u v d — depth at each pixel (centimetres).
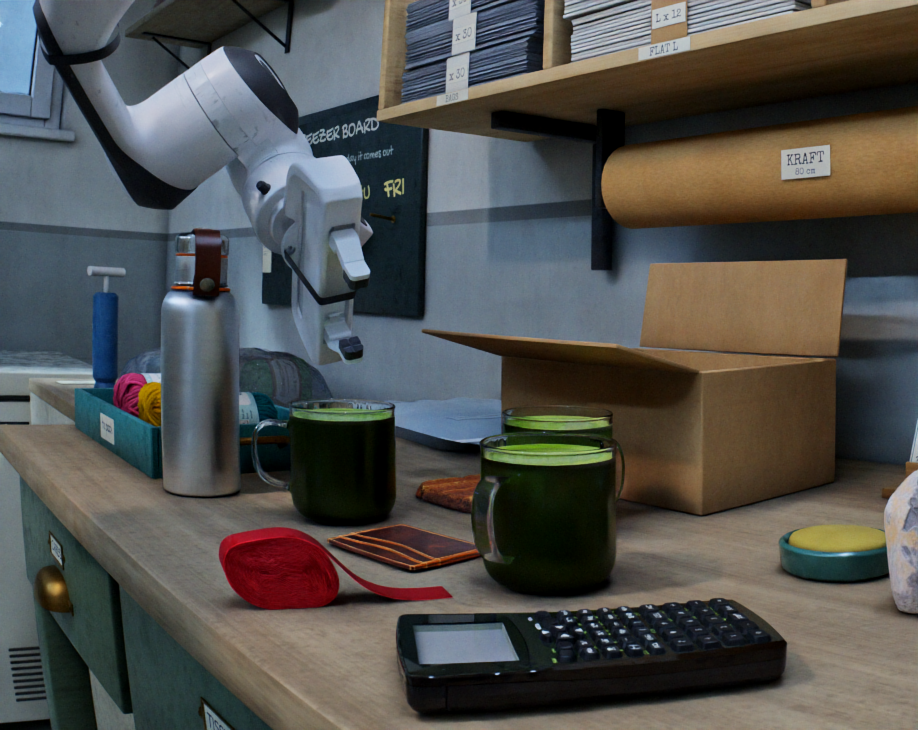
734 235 125.9
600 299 141.9
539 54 116.4
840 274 99.7
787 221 120.4
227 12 234.2
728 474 84.1
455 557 64.7
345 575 60.0
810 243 117.7
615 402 89.6
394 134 182.8
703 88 113.0
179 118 83.2
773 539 73.2
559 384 95.1
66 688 96.1
